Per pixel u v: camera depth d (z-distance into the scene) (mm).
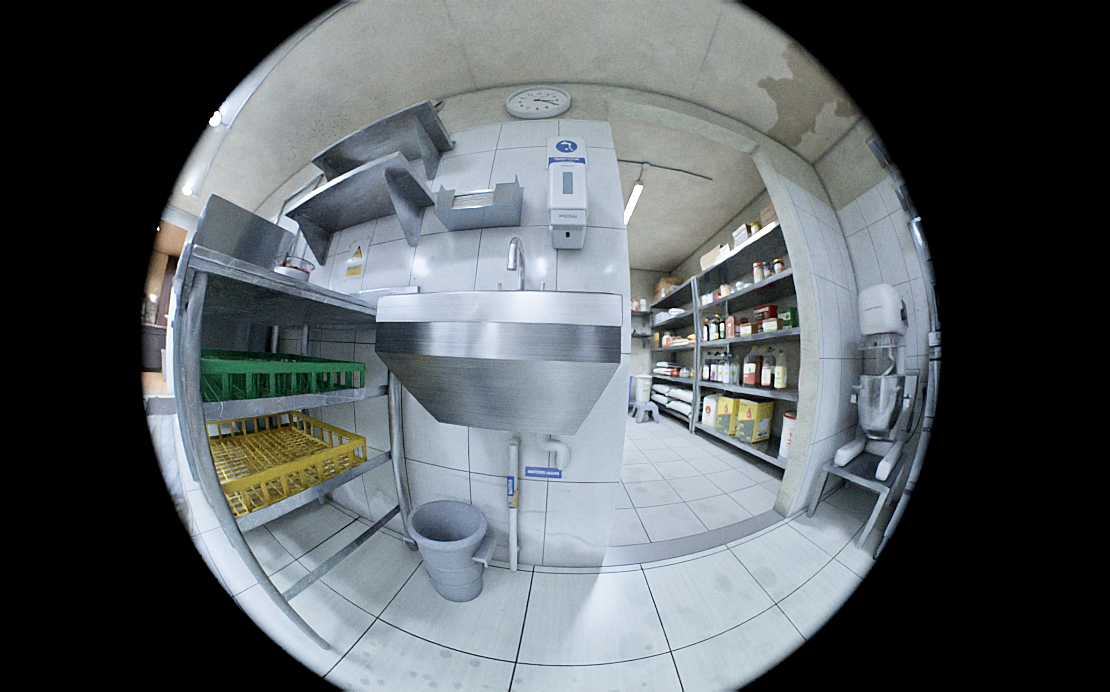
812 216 610
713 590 361
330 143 869
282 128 456
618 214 699
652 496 1115
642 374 3536
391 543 618
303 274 336
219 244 310
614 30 369
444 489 691
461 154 771
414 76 607
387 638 187
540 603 456
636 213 2284
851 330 551
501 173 746
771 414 1313
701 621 250
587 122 736
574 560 636
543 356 332
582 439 667
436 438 704
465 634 294
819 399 572
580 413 416
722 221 2030
